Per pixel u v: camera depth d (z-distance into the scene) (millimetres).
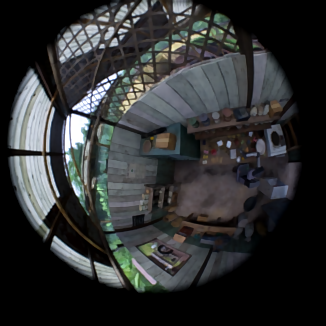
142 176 1881
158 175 2228
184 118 1112
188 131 1052
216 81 364
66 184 664
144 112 1085
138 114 1138
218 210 1130
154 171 2154
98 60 220
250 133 621
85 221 531
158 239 937
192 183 2168
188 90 600
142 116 1189
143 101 853
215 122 742
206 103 696
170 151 1197
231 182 1216
